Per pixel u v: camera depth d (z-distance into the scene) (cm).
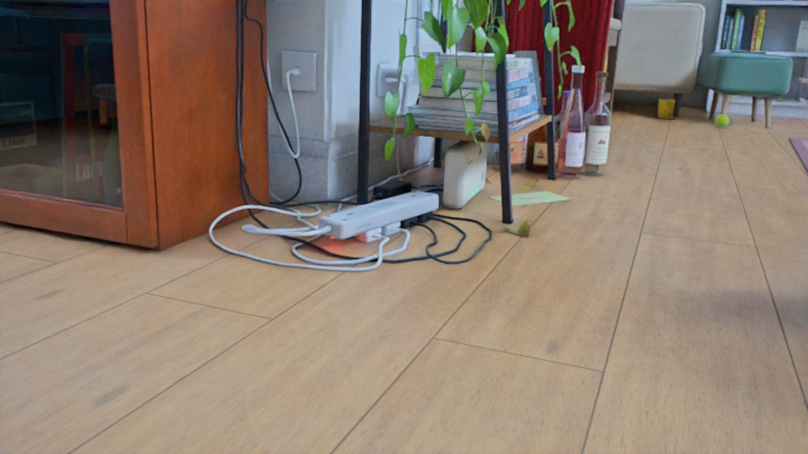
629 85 387.0
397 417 73.8
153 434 69.1
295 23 156.4
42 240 128.6
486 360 87.5
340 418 73.2
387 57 187.7
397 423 72.7
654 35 375.9
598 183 198.4
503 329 97.0
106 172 130.8
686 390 81.8
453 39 122.9
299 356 86.7
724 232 151.5
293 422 72.1
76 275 111.6
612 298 110.2
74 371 81.0
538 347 91.8
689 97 444.3
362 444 68.7
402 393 78.8
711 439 71.9
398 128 158.5
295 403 75.8
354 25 167.0
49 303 100.1
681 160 242.7
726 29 410.5
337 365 84.8
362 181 162.6
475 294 109.7
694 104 444.2
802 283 120.5
